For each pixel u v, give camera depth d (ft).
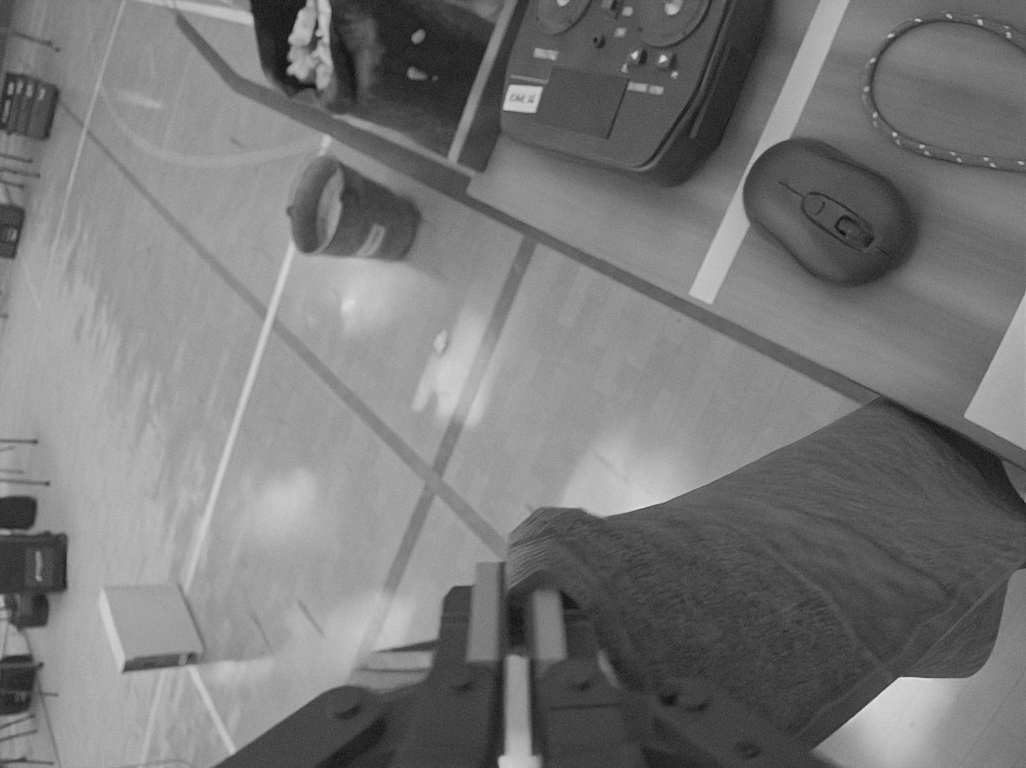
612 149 1.515
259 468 9.457
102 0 19.283
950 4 1.191
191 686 10.364
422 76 4.872
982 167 1.145
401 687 3.561
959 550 0.666
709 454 4.983
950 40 1.189
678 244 1.553
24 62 28.244
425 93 4.980
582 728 0.381
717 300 1.475
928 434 1.222
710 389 5.025
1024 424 1.073
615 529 0.555
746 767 0.351
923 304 1.201
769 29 1.445
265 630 8.963
